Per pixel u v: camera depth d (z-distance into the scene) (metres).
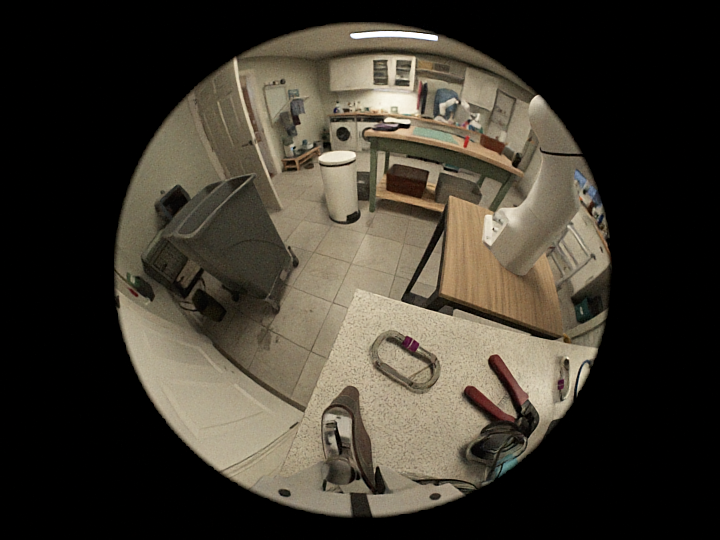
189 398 0.274
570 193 0.111
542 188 0.164
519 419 0.111
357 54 1.486
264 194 1.759
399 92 2.118
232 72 0.418
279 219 1.792
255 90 1.227
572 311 0.952
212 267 0.757
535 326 0.215
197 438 0.140
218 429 0.249
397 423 0.154
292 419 0.604
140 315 0.352
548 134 0.089
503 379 0.160
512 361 0.180
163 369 0.269
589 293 0.791
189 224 0.522
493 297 0.260
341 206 1.524
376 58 1.411
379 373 0.194
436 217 1.759
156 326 0.454
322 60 1.657
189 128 0.772
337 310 1.160
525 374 0.161
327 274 1.337
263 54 0.725
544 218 0.181
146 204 0.683
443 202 1.532
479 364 0.188
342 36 0.730
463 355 0.199
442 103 1.858
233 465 0.137
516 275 0.285
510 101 1.244
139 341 0.227
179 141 0.750
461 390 0.170
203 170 1.288
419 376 0.188
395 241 1.536
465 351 0.202
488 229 0.357
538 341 0.188
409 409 0.164
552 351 0.168
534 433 0.085
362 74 1.780
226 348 0.954
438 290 0.293
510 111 1.430
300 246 1.524
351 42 0.964
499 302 0.253
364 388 0.183
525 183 2.241
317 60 1.654
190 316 1.071
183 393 0.268
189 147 0.932
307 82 1.952
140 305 0.411
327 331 1.072
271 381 0.858
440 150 1.001
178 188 0.875
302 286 1.275
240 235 0.685
